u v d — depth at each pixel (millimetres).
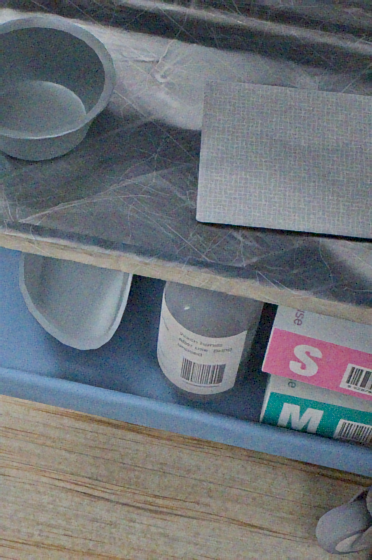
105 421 1188
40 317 995
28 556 1134
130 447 1176
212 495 1154
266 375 1018
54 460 1172
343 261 481
